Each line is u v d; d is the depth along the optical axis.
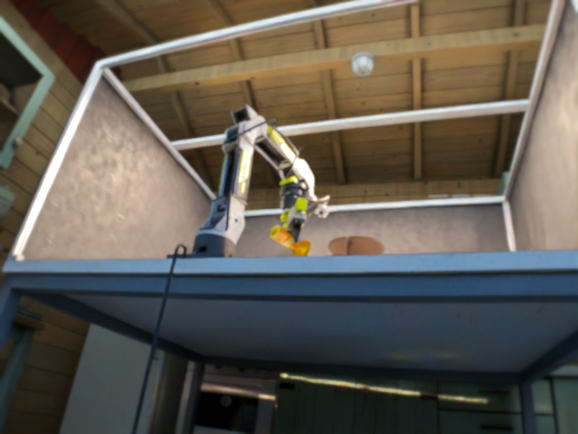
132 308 1.157
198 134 2.996
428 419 1.558
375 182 2.954
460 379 1.463
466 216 1.808
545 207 1.242
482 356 1.209
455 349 1.154
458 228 1.795
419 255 0.667
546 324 0.845
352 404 1.665
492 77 2.278
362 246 0.919
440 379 1.486
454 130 2.553
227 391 1.914
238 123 1.109
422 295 0.645
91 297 1.105
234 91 2.702
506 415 1.485
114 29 2.415
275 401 1.852
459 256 0.645
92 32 2.439
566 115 1.007
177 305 1.051
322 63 1.932
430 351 1.213
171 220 1.745
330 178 3.015
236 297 0.772
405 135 2.654
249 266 0.762
